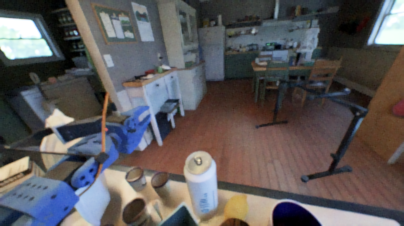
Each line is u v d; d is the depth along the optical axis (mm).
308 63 2541
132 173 393
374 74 2694
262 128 2056
